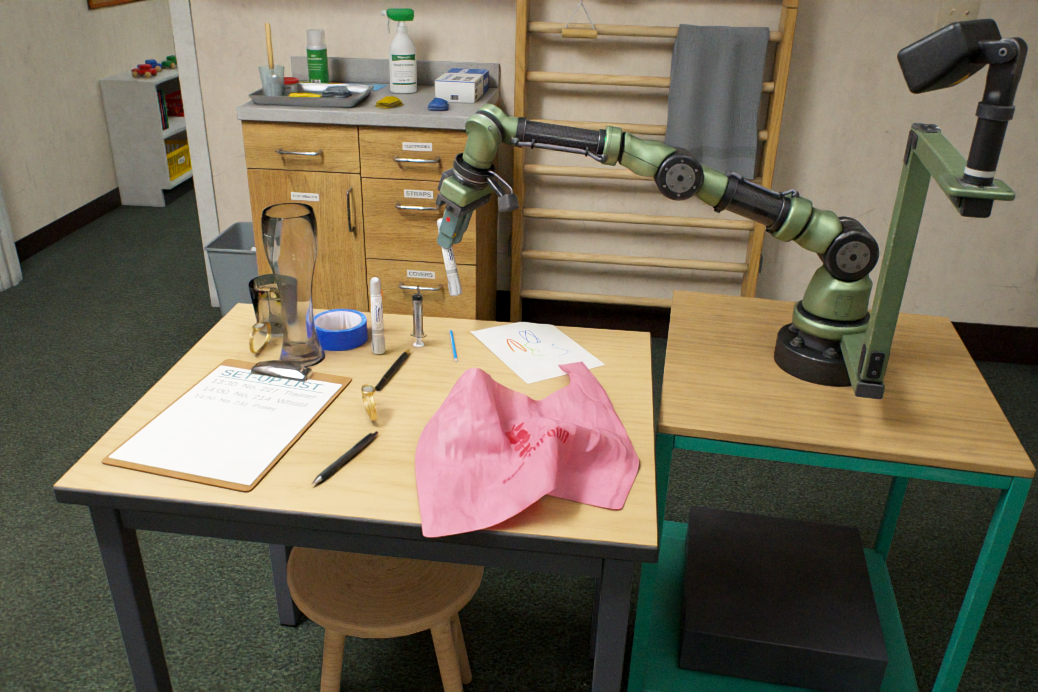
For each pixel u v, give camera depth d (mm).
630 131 2854
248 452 1178
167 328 3272
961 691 1784
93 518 1155
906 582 2084
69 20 4060
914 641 1910
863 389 1273
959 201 869
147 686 1295
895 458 1269
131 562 1198
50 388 2846
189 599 1988
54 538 2167
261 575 2067
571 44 2856
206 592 2010
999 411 1379
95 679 1770
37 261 3869
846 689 1580
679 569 1893
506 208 1377
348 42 2944
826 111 2847
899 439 1299
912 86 846
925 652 1881
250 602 1984
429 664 1832
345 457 1165
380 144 2598
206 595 2001
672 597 1814
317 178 2671
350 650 1862
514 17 2840
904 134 2846
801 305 1493
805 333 1474
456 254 2726
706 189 1366
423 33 2900
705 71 2730
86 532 2192
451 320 1583
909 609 2001
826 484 2446
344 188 2675
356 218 2714
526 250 3097
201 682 1772
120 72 4523
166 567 2083
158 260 3904
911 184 1137
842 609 1647
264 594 2009
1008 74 807
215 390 1327
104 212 4473
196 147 3167
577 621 1953
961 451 1272
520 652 1867
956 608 2005
